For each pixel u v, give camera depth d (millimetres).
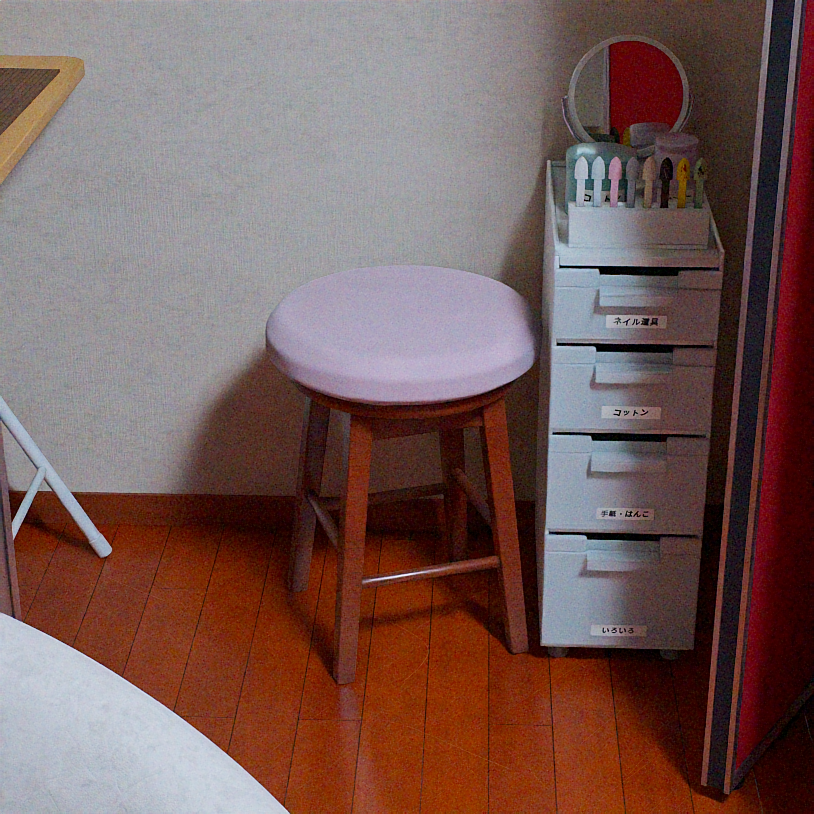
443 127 2423
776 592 2048
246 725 2233
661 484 2222
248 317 2551
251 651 2383
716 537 2655
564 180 2362
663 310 2125
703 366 2155
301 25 2373
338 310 2250
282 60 2394
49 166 2471
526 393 2581
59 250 2522
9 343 2585
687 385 2164
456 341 2167
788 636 2124
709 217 2111
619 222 2119
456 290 2310
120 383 2604
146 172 2468
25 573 2565
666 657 2364
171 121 2436
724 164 2427
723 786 2073
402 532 2670
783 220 1785
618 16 2350
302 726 2231
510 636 2363
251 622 2447
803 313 1903
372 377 2123
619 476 2220
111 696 1118
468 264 2503
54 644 1143
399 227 2485
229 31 2381
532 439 2612
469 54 2379
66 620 2453
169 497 2669
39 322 2569
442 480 2521
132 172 2469
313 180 2462
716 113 2398
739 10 2339
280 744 2198
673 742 2200
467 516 2660
